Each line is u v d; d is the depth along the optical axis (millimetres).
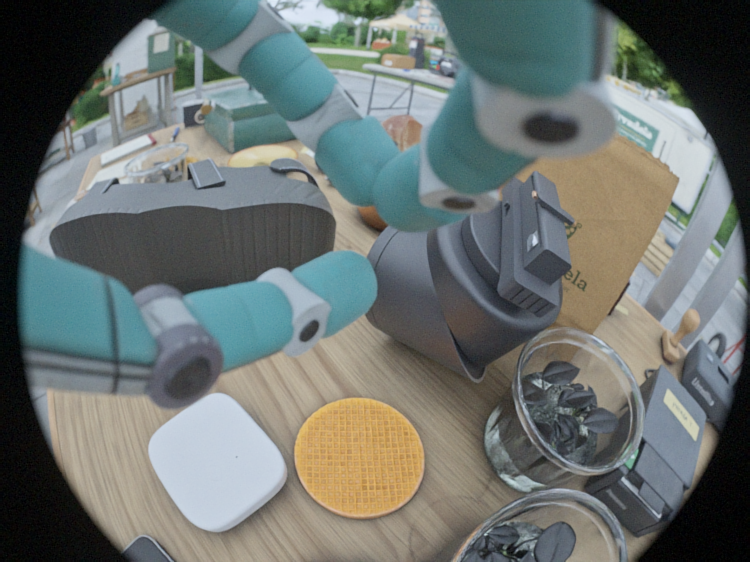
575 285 221
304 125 62
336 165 67
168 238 213
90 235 170
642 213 158
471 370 195
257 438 168
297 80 53
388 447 189
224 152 511
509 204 166
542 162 196
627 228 171
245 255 238
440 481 181
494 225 166
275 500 159
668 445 146
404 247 200
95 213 162
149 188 213
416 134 421
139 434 165
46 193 1892
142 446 160
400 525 158
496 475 185
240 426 171
